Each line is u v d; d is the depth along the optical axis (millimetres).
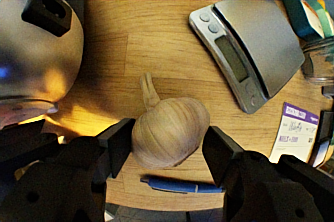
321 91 91
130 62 98
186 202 113
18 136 69
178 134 53
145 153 56
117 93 102
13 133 60
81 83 102
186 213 1091
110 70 100
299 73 92
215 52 84
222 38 84
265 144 103
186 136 55
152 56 97
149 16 93
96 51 98
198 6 90
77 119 106
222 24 80
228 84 98
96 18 94
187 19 93
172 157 51
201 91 99
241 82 85
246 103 87
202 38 87
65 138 75
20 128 69
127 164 109
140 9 92
